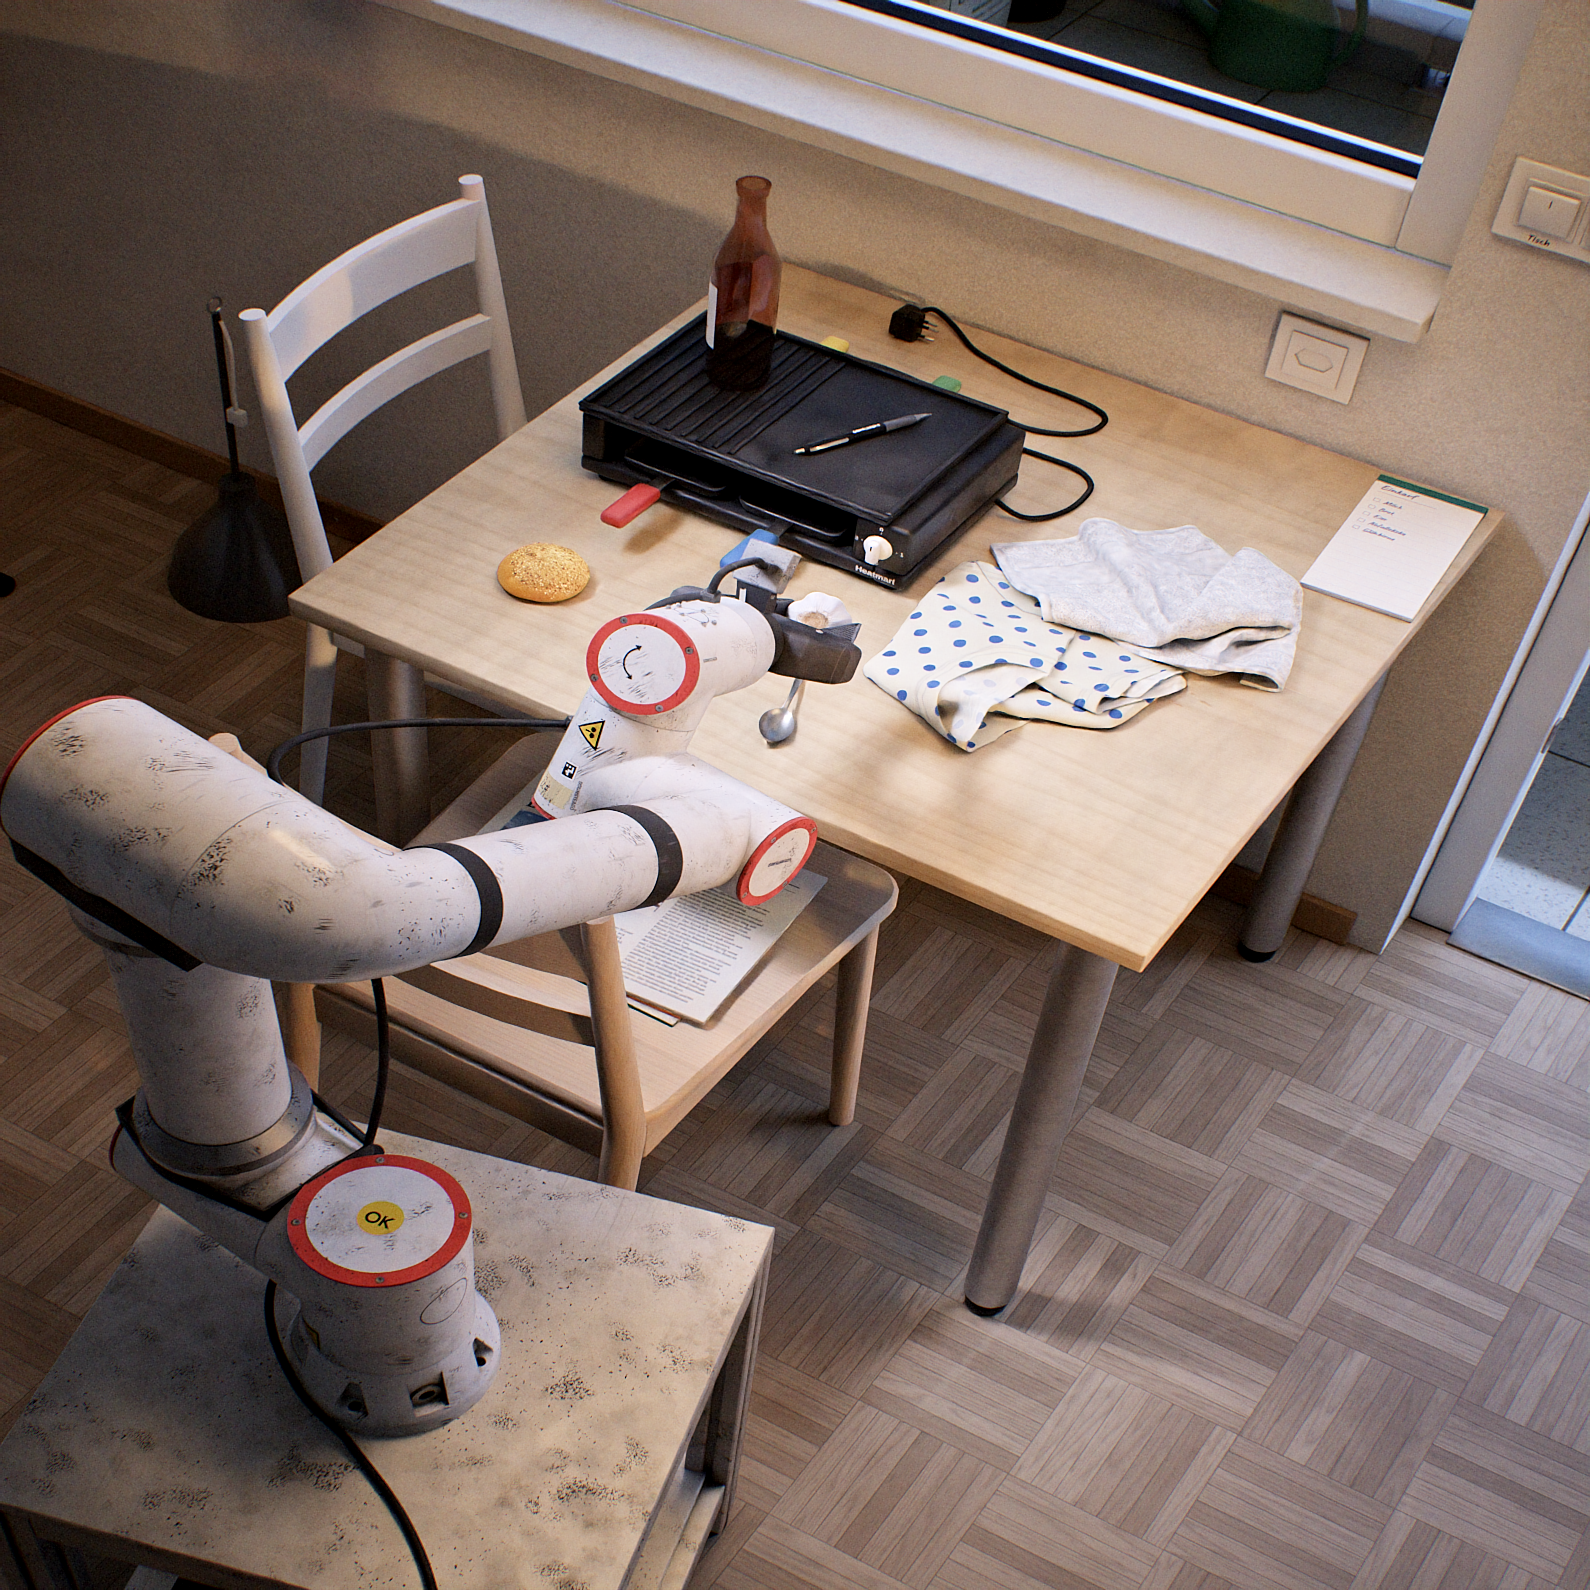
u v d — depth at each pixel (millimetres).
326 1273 1645
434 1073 2260
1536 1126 2769
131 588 3265
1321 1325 2559
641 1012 2241
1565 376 2276
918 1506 2380
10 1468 1748
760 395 2292
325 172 2903
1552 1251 2646
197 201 3051
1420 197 2312
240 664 3173
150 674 3148
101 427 3466
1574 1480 2447
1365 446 2442
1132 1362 2512
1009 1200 2352
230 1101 1639
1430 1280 2609
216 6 2801
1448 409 2364
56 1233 2536
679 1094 2182
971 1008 2838
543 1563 1724
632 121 2617
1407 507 2380
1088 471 2396
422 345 2647
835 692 2142
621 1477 1776
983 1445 2432
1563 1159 2738
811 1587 2312
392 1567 1714
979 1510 2381
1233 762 2112
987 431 2272
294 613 2198
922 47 2469
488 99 2696
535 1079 2183
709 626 1725
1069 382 2502
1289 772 2108
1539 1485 2441
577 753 1740
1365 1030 2854
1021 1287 2569
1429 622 2556
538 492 2315
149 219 3120
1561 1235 2662
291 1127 1699
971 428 2280
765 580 1822
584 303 2842
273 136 2904
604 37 2564
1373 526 2355
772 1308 2530
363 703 3136
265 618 3232
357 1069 2715
